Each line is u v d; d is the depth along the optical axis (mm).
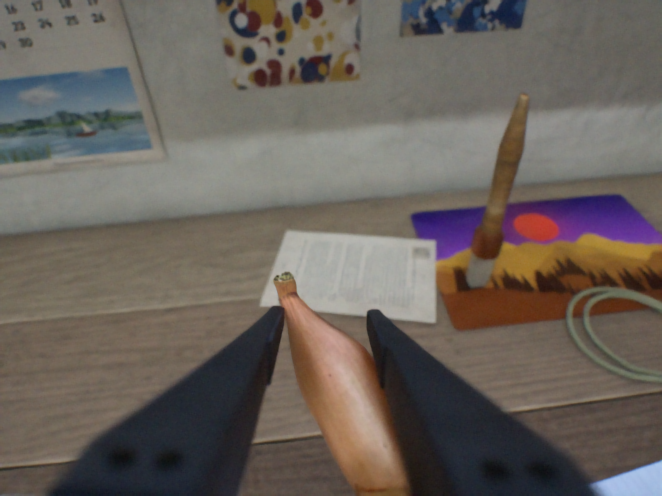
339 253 581
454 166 652
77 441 413
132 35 495
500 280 534
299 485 377
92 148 577
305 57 529
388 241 592
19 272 587
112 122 557
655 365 443
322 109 575
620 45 554
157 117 561
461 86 572
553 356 457
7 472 393
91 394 449
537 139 635
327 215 645
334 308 514
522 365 451
